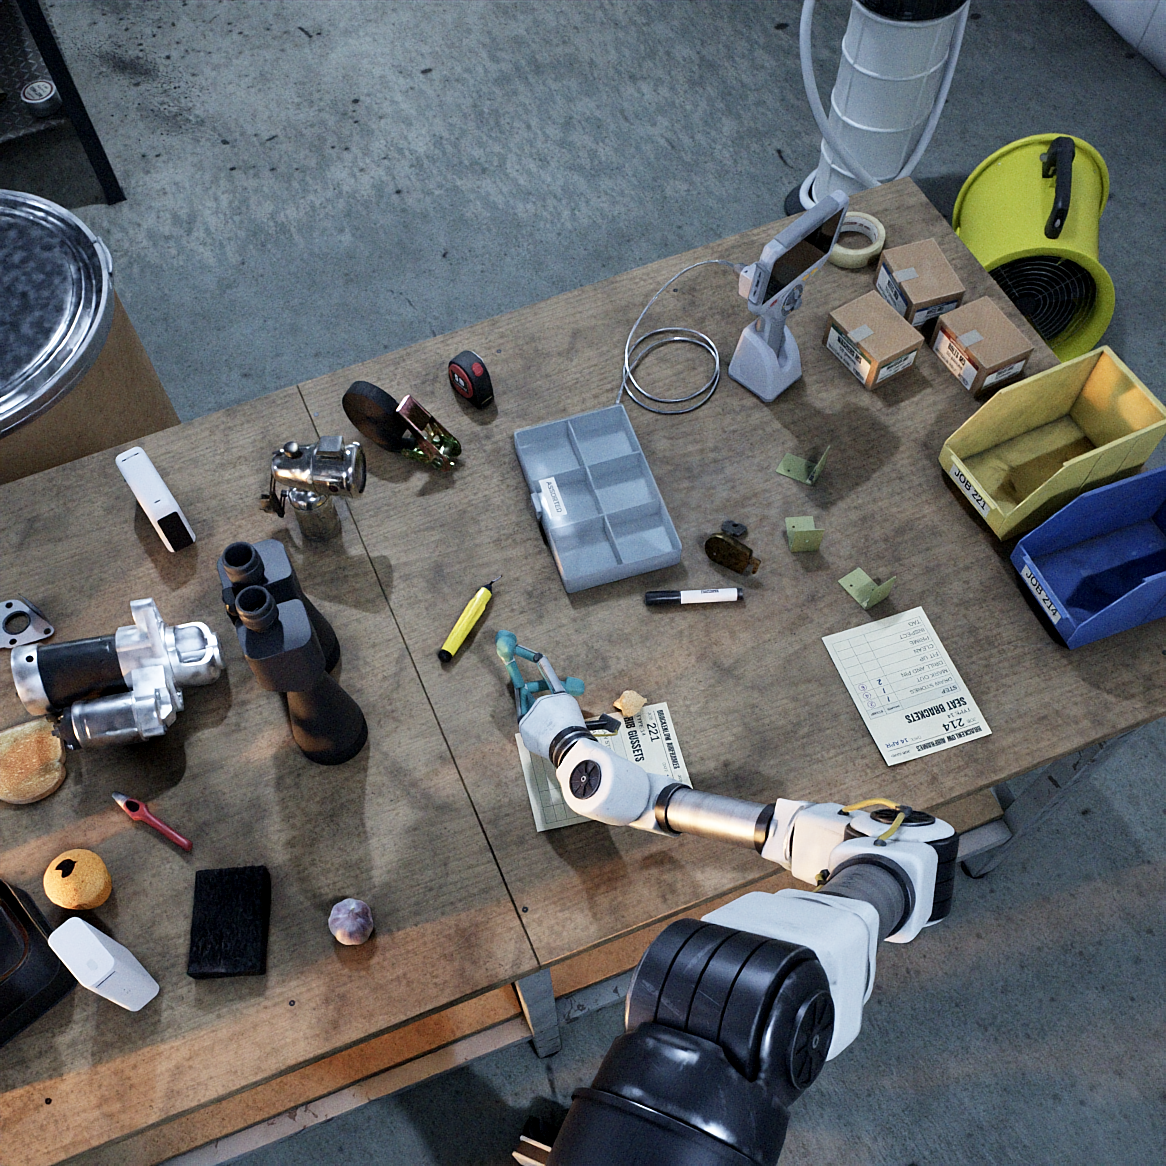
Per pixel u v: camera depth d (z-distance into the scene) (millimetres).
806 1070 606
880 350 1501
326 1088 1800
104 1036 1236
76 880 1241
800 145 3003
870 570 1426
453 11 3322
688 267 1523
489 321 1637
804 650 1384
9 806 1359
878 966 2091
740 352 1522
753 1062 577
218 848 1321
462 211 2974
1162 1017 2024
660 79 3145
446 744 1360
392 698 1390
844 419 1527
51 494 1552
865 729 1336
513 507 1498
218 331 2848
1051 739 1317
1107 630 1346
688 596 1407
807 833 999
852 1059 2025
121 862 1320
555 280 2853
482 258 2899
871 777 1310
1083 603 1384
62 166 3139
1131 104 2995
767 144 3012
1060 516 1332
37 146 3180
